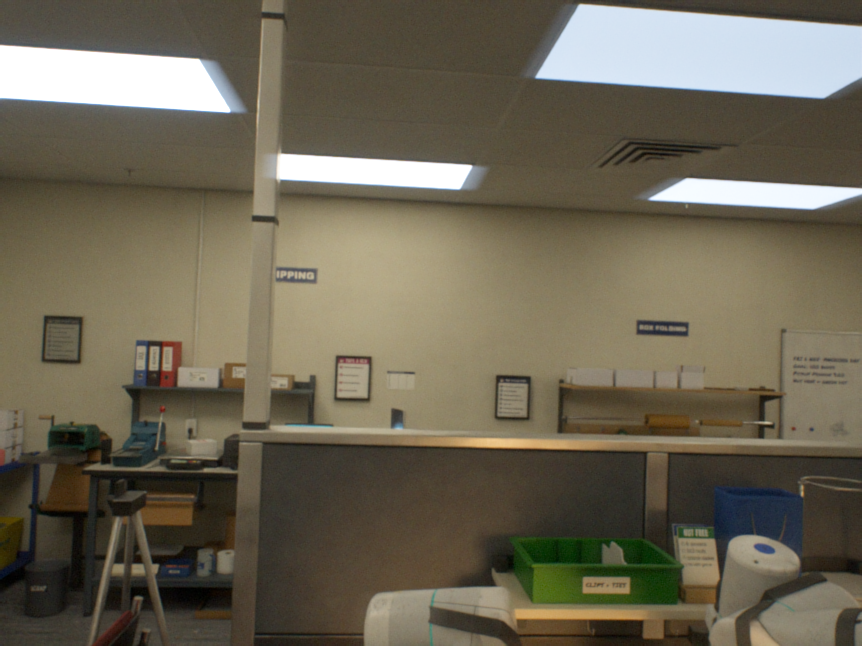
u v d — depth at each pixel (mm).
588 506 1477
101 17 2232
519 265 4877
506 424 4834
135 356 4384
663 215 4976
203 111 3115
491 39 2285
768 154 3444
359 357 4736
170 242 4683
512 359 4852
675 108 2856
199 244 4686
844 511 1524
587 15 2080
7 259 4592
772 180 3934
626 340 4925
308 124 3244
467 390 4819
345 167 3968
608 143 3363
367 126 3241
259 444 1421
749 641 843
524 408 4827
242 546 1412
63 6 2167
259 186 1459
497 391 4806
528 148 3495
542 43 2301
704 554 1336
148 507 3949
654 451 1490
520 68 2511
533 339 4869
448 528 1451
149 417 4635
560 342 4884
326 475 1433
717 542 1381
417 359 4797
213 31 2303
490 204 4861
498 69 2527
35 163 4185
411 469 1448
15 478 4552
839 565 1504
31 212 4614
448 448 1459
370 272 4789
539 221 4899
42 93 2933
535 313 4876
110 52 2481
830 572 1501
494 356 4842
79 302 4621
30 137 3625
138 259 4662
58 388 4593
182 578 3963
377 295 4788
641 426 4898
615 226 4944
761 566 967
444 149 3568
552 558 1421
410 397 4784
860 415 5036
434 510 1450
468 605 807
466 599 816
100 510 4284
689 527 1351
